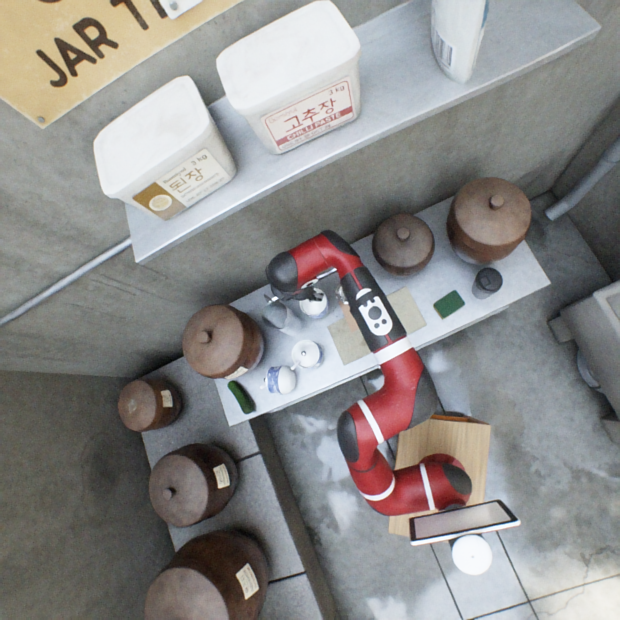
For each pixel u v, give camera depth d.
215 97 0.599
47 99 0.478
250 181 0.588
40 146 0.539
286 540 1.437
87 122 0.538
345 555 1.595
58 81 0.463
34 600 0.996
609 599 1.299
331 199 1.074
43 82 0.456
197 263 1.113
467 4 0.413
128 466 1.600
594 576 1.325
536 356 1.572
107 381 1.724
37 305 0.942
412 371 0.713
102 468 1.450
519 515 1.445
